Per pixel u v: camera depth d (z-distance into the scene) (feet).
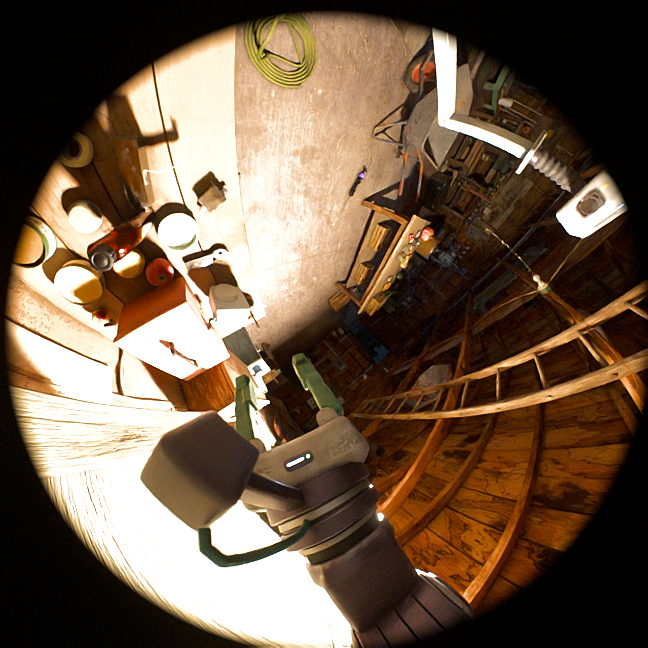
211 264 1.022
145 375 0.843
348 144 2.153
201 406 1.365
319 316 11.026
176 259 0.734
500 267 7.514
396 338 20.444
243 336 4.152
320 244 5.262
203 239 0.804
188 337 0.941
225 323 1.701
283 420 6.450
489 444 2.299
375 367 16.640
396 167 3.494
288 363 14.607
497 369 1.985
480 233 7.889
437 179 4.541
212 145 0.320
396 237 4.465
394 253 4.720
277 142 1.506
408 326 21.789
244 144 1.233
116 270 0.338
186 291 0.839
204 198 0.537
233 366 2.209
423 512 1.461
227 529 0.187
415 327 21.133
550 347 0.922
